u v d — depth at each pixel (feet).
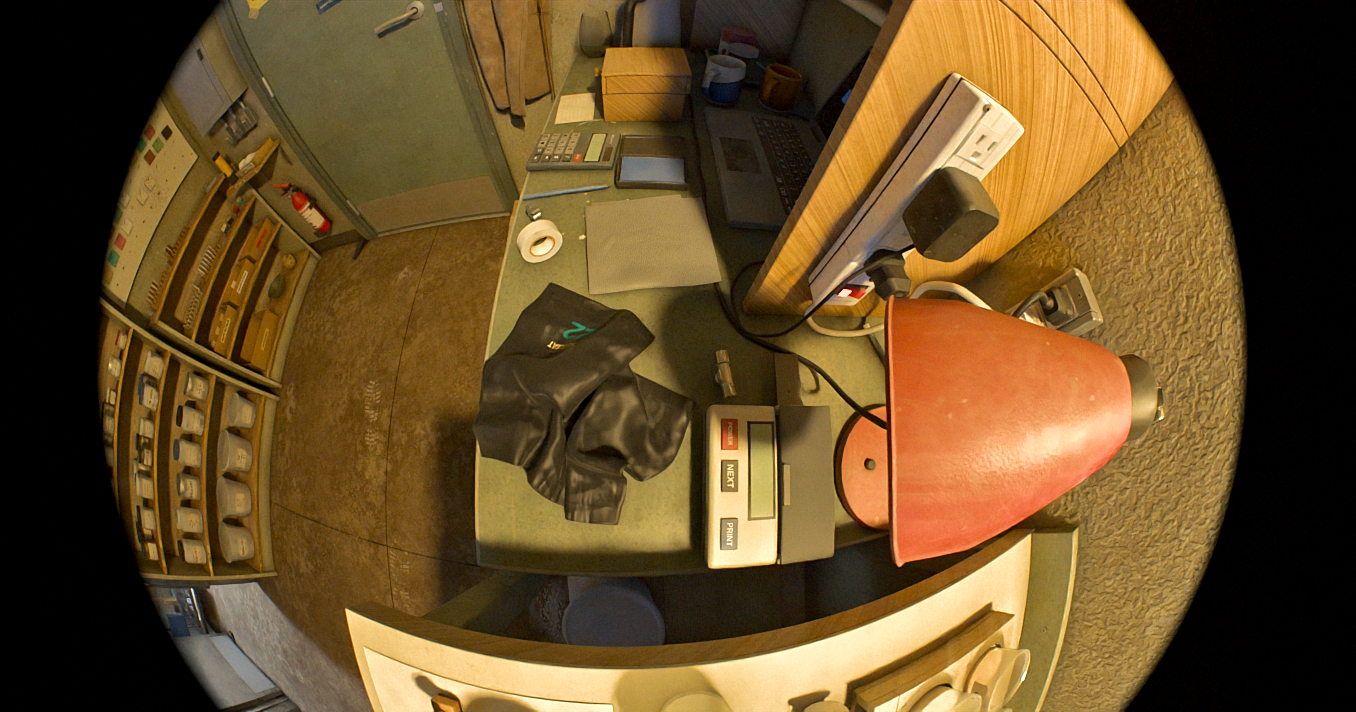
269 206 2.431
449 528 2.979
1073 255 0.543
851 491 1.083
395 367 3.530
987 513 0.265
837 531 1.086
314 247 3.876
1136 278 0.294
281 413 3.004
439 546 2.884
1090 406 0.197
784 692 0.493
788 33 2.052
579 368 1.078
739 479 0.980
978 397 0.280
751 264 1.438
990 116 0.322
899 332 0.378
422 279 3.991
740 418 1.046
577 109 1.806
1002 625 0.437
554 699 0.456
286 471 2.731
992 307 0.960
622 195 1.539
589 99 1.860
